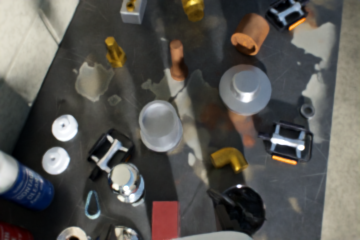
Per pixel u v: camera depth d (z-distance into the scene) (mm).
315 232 677
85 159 766
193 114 792
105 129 791
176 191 726
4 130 753
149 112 731
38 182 671
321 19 870
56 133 784
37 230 713
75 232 453
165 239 640
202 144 762
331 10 878
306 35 854
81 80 846
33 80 819
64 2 880
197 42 867
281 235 679
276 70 822
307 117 764
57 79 852
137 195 647
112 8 927
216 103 799
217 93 808
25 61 776
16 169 595
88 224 711
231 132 769
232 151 717
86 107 816
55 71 861
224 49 854
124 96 821
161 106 734
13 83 751
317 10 881
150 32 888
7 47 710
